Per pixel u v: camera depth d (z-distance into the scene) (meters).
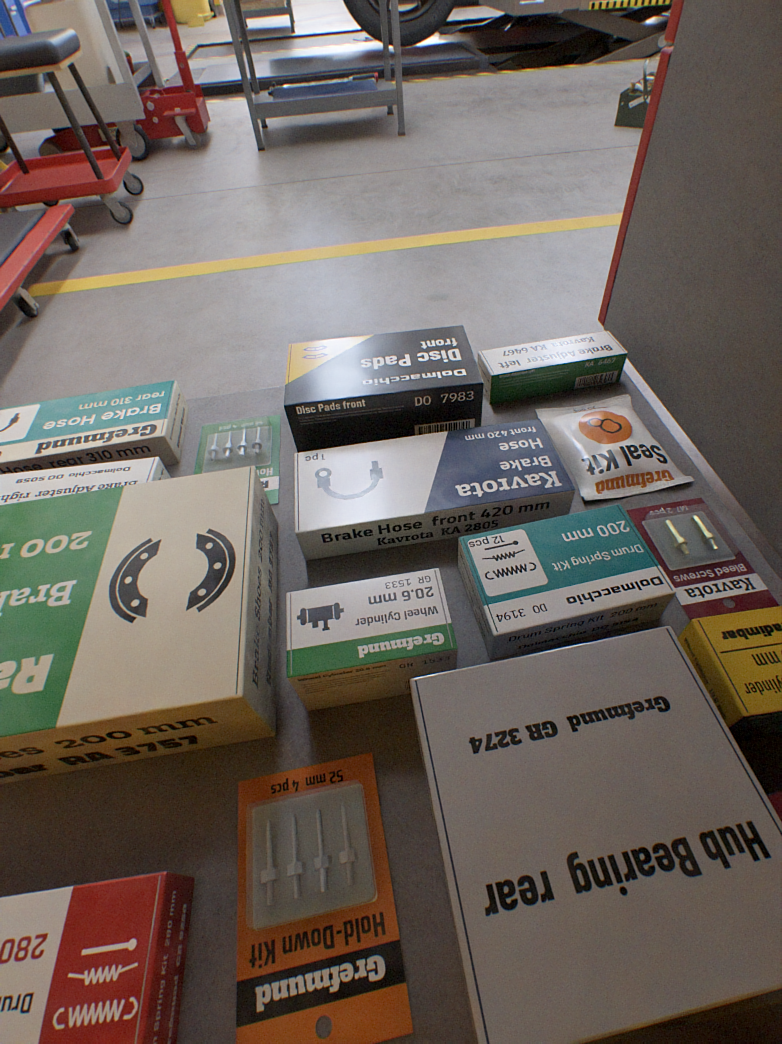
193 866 0.306
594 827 0.223
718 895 0.205
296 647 0.330
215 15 5.719
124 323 1.144
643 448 0.495
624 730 0.248
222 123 2.349
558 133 1.950
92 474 0.477
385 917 0.284
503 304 1.105
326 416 0.486
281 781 0.333
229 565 0.356
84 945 0.252
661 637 0.279
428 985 0.266
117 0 5.066
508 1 2.696
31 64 1.245
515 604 0.365
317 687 0.334
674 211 0.476
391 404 0.485
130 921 0.258
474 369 0.492
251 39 4.302
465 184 1.621
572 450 0.507
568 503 0.444
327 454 0.477
